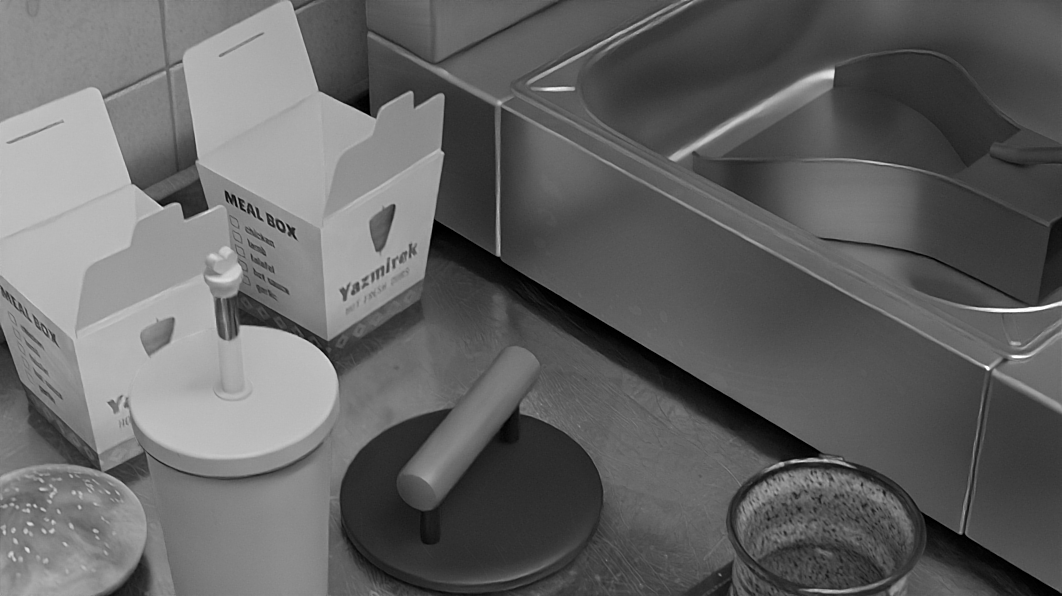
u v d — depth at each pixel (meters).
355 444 1.237
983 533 1.152
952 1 1.439
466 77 1.306
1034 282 1.284
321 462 0.992
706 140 1.424
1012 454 1.113
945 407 1.132
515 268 1.343
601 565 1.164
